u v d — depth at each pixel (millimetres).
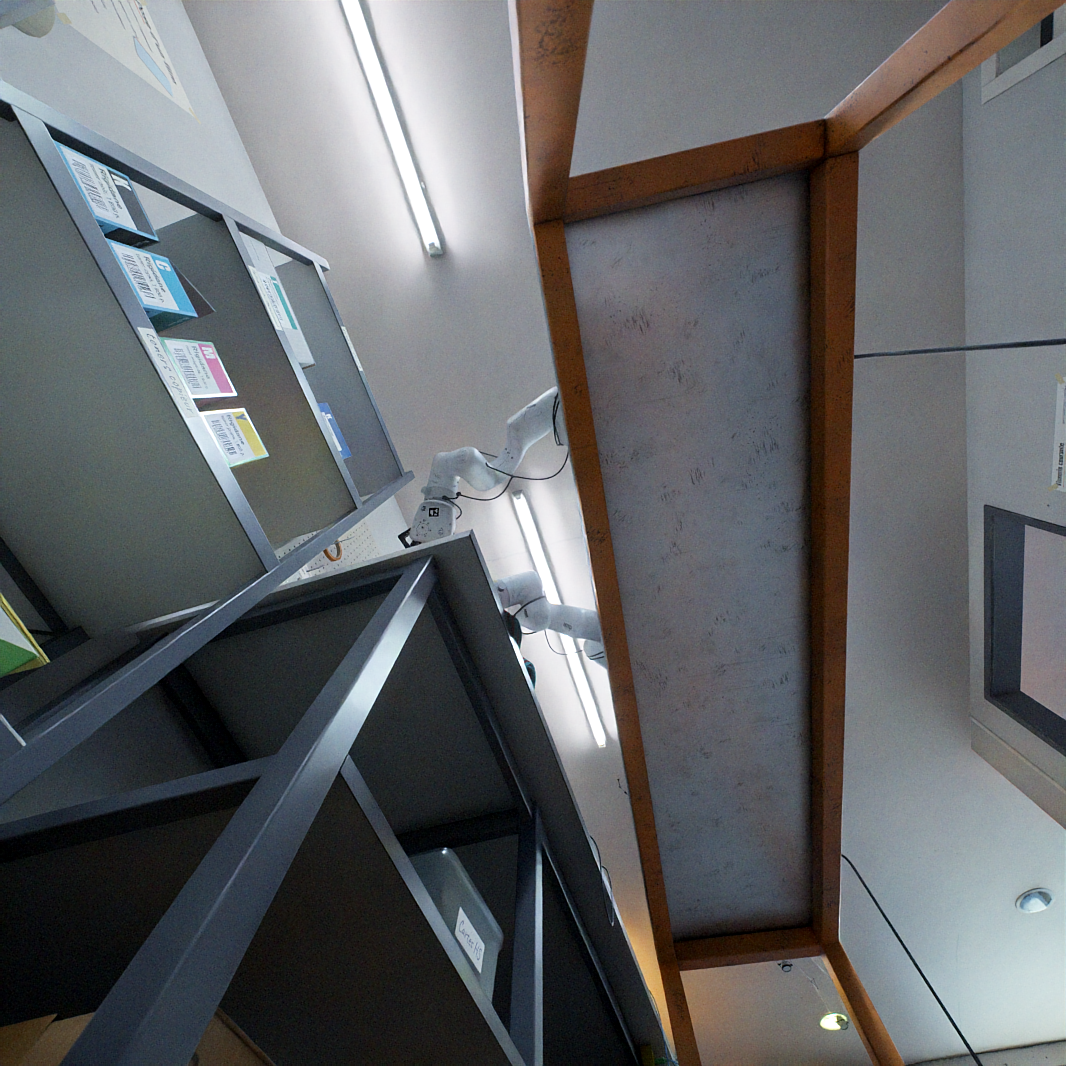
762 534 531
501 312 1818
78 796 639
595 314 457
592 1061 1174
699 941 756
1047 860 2774
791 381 476
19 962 447
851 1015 655
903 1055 3449
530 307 1811
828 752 596
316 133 1634
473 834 865
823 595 525
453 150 1647
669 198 418
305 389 859
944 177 1661
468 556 723
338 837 388
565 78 215
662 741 629
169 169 1215
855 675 2356
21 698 610
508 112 1610
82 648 696
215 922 235
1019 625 2109
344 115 1616
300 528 958
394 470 1241
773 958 732
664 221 430
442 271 1773
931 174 1658
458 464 1077
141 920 425
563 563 2166
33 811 589
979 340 1780
